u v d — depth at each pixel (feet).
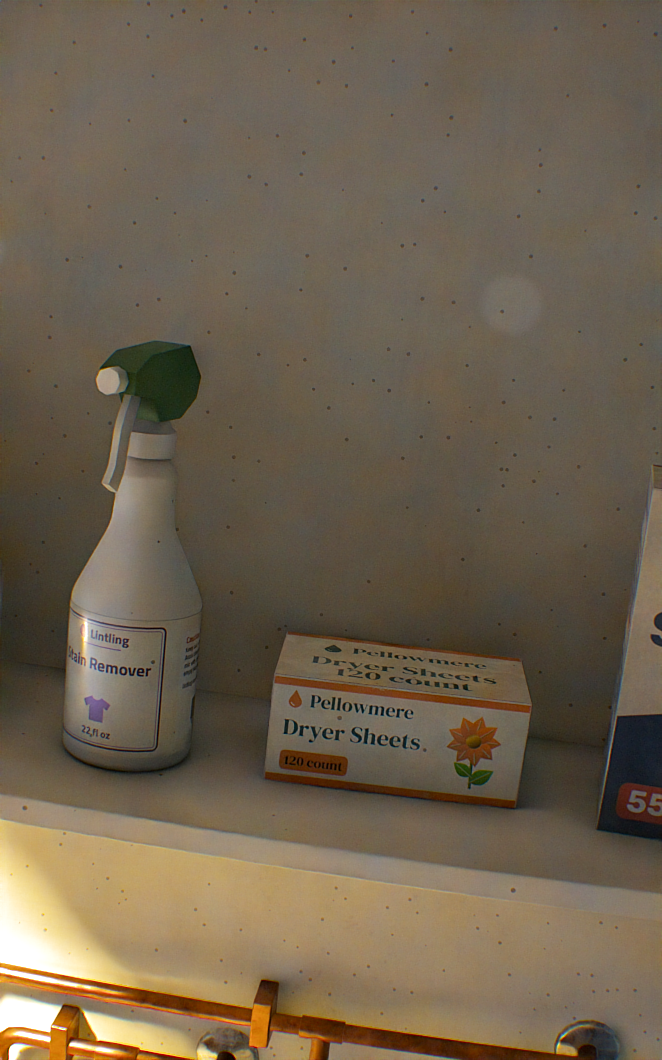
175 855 3.737
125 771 3.037
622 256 3.257
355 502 3.466
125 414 2.864
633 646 2.892
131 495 2.963
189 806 2.899
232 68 3.269
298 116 3.277
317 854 2.786
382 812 2.977
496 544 3.446
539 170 3.236
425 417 3.399
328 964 3.754
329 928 3.730
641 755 2.937
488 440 3.392
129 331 3.441
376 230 3.315
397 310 3.350
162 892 3.767
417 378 3.381
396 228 3.308
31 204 3.400
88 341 3.459
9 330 3.477
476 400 3.375
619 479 3.373
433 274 3.321
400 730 3.036
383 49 3.217
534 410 3.363
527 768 3.313
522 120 3.215
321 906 3.718
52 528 3.577
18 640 3.657
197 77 3.284
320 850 2.783
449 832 2.912
